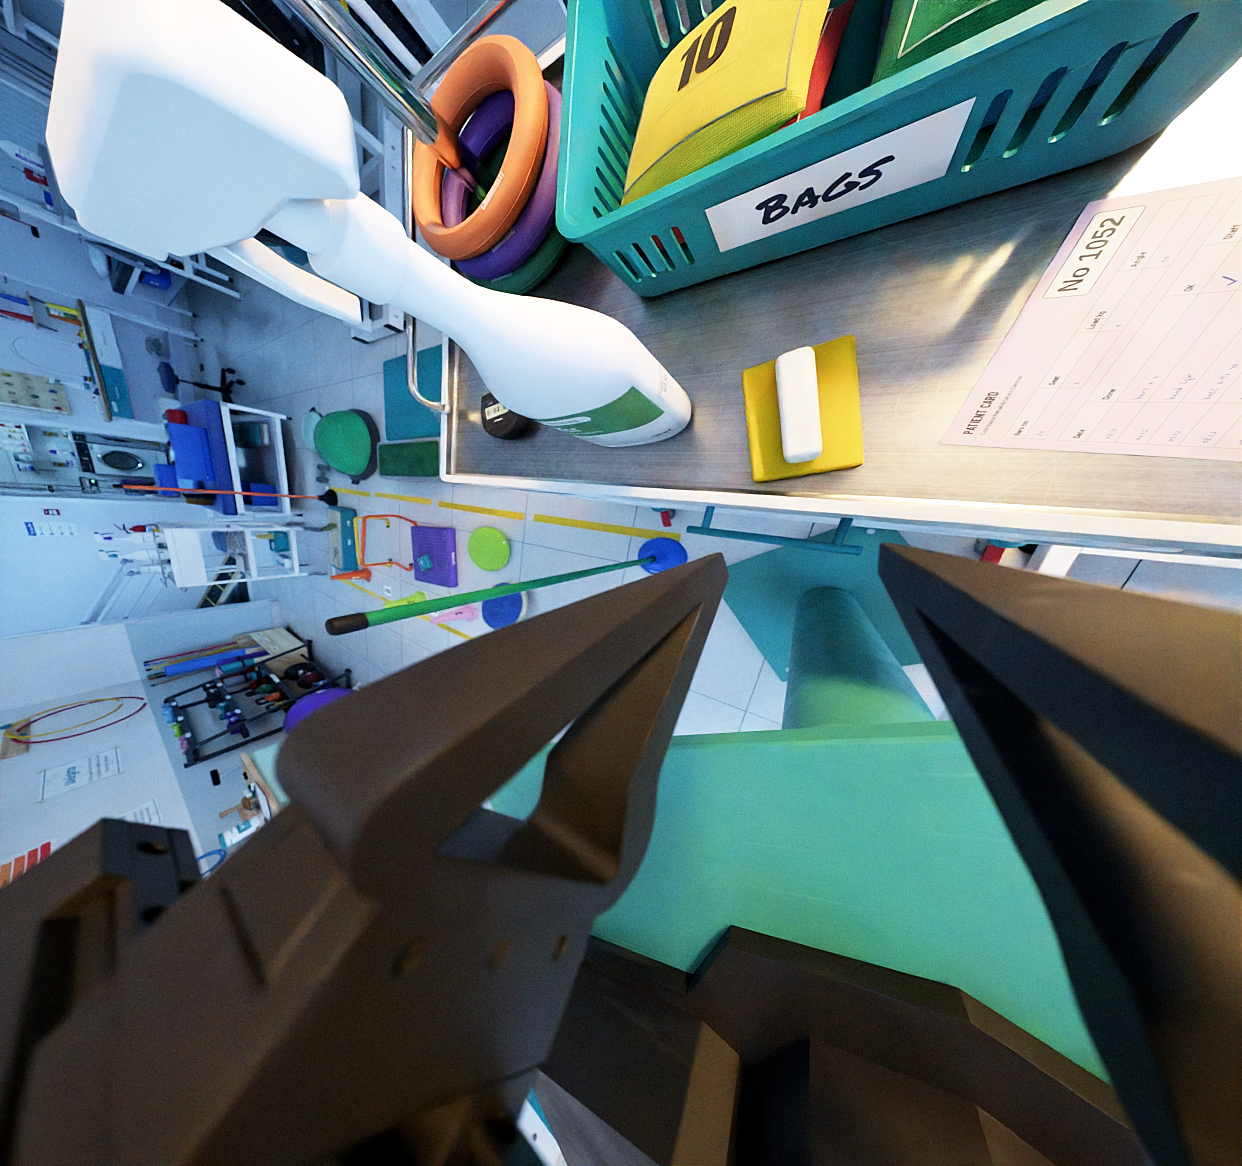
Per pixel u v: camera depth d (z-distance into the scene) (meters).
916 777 0.107
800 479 0.237
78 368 3.566
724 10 0.171
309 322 2.410
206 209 0.088
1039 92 0.149
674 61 0.189
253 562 2.612
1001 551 0.712
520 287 0.322
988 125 0.165
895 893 0.115
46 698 2.874
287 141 0.073
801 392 0.201
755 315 0.235
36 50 1.857
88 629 2.948
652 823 0.052
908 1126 0.106
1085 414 0.167
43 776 2.213
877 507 0.207
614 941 0.199
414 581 2.220
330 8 0.184
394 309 1.752
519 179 0.245
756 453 0.238
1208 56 0.116
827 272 0.211
